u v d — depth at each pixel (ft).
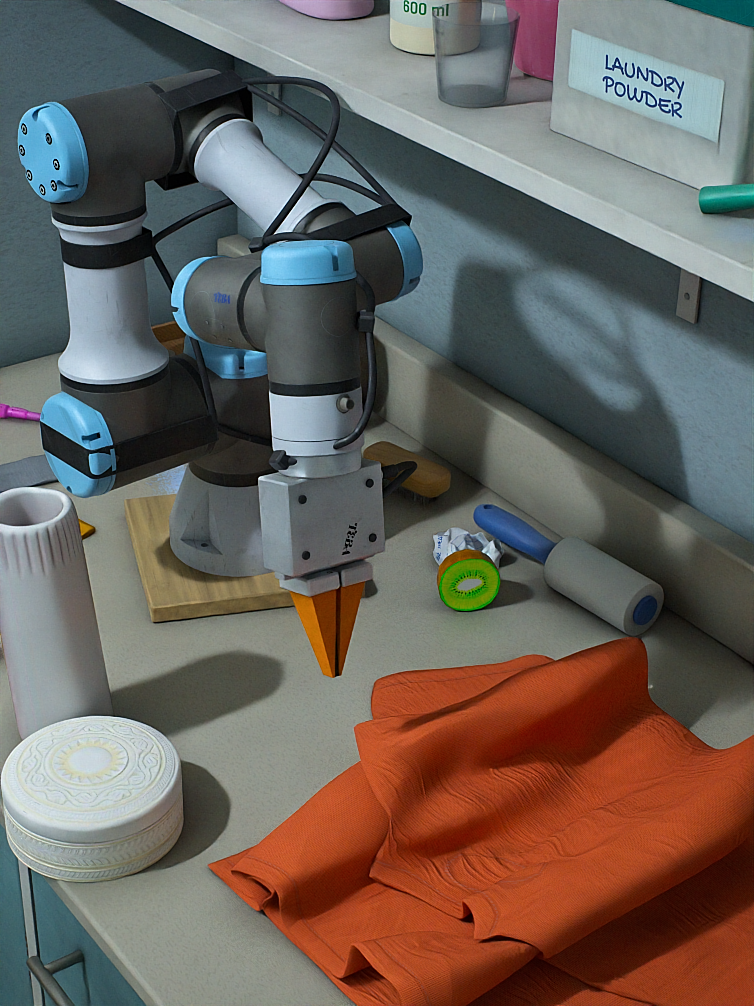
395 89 4.400
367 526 4.127
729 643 5.052
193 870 4.240
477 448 5.797
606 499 5.324
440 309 5.930
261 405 5.044
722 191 3.683
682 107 3.804
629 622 5.061
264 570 5.243
